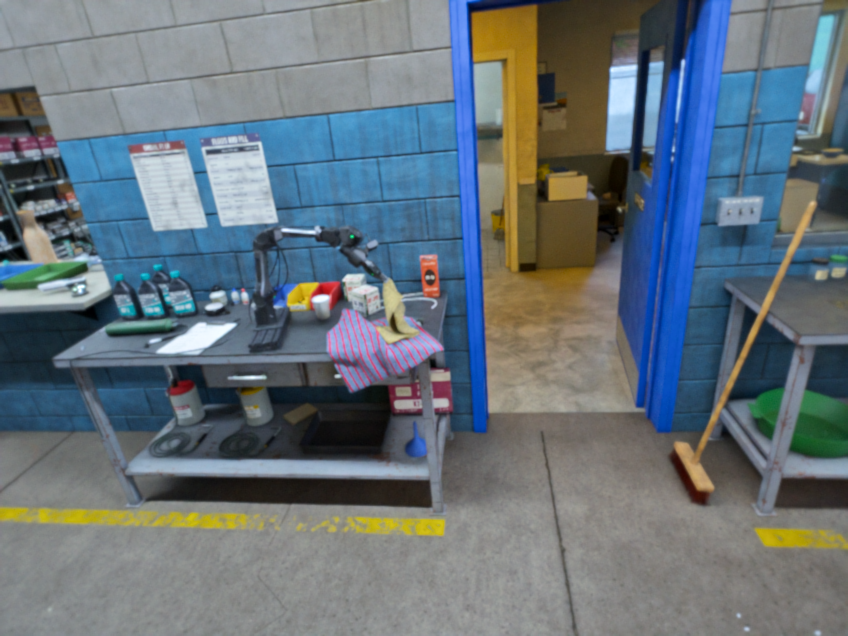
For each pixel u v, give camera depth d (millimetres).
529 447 2631
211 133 2283
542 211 5017
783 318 1843
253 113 2222
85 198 2499
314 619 1847
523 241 5104
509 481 2413
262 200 2385
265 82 2161
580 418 2821
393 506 2333
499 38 4375
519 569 1960
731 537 2004
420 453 2305
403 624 1797
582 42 6024
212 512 2409
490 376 3338
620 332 3423
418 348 1888
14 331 2917
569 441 2645
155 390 2965
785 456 1964
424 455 2314
